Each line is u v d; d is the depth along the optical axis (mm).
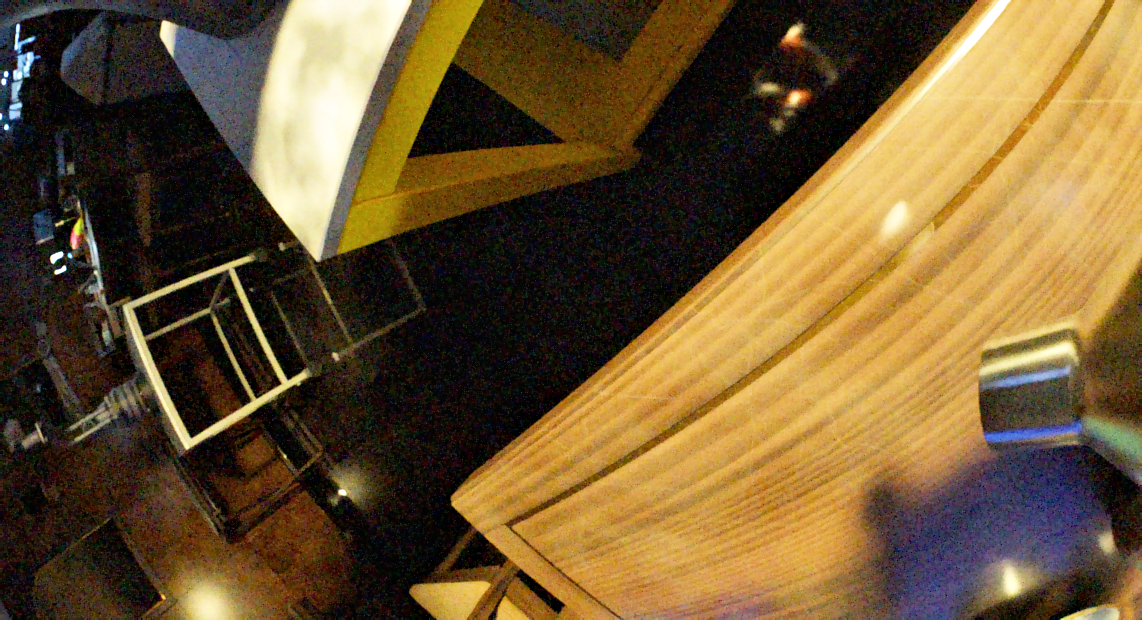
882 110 101
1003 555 98
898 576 124
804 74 662
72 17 1059
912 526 116
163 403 1039
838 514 129
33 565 566
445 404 1363
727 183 797
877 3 544
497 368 1206
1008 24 58
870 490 120
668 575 174
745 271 118
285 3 188
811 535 136
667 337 137
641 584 183
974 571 106
